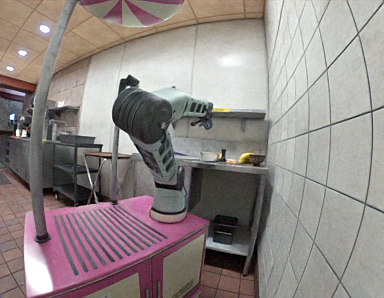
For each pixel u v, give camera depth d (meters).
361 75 0.184
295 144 0.601
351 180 0.218
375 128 0.161
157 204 0.707
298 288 0.311
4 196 1.487
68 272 0.284
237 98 1.585
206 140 1.660
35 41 1.688
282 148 0.838
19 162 2.120
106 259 0.377
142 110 0.296
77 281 0.267
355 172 0.208
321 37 0.312
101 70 2.307
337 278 0.182
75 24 1.563
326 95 0.329
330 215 0.271
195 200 1.314
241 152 1.539
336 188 0.267
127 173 2.043
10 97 3.736
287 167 0.699
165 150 0.471
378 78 0.143
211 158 1.144
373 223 0.142
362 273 0.129
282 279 0.449
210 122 0.908
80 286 0.268
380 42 0.122
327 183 0.310
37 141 0.362
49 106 2.588
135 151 2.000
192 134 1.744
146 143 0.339
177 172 0.695
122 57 2.145
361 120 0.196
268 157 1.344
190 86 1.759
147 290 0.428
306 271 0.304
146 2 0.565
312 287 0.248
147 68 1.973
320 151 0.367
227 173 1.611
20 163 2.091
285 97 0.793
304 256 0.344
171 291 0.539
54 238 0.396
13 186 1.923
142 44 2.025
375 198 0.149
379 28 0.115
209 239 1.205
